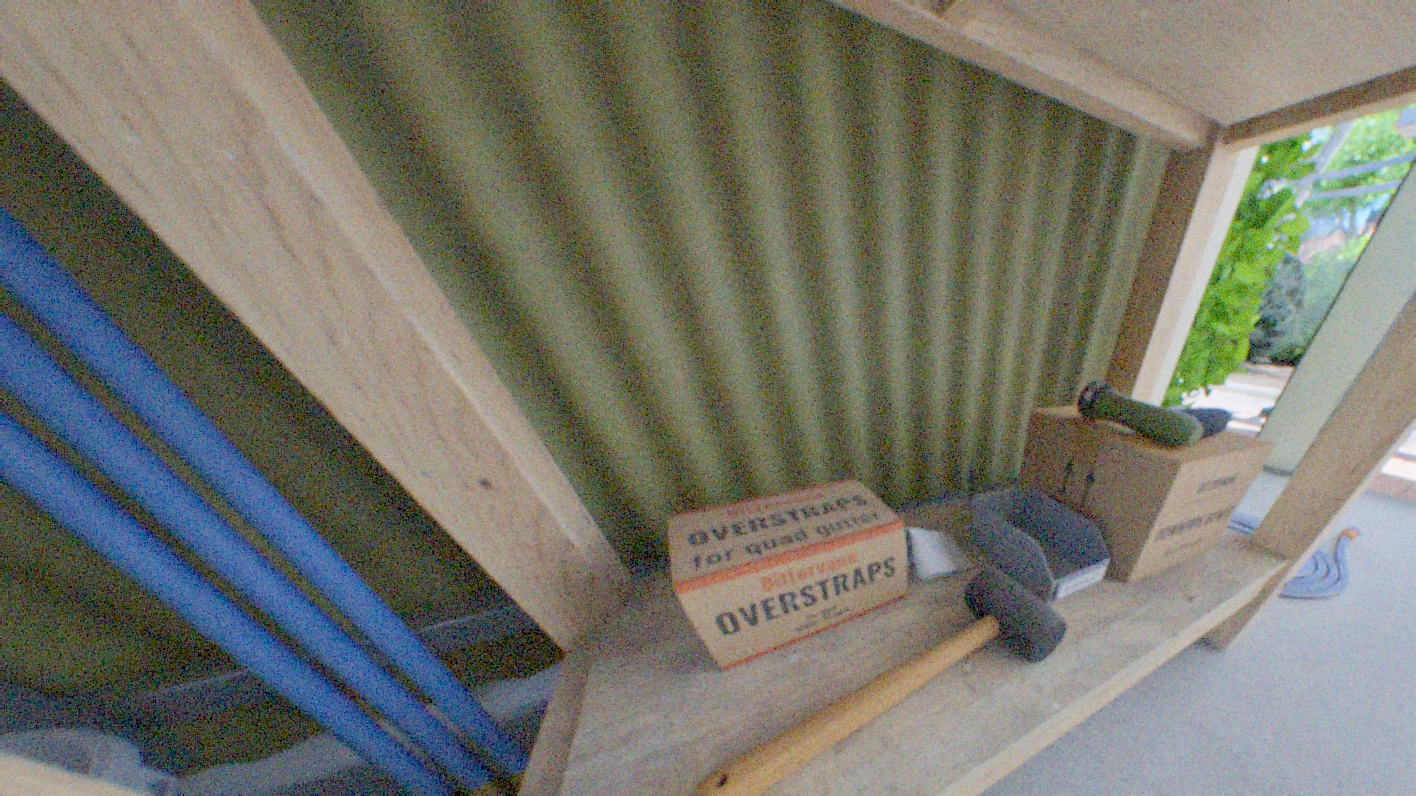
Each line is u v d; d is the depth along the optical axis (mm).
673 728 287
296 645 360
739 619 311
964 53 329
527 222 316
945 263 510
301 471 318
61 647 306
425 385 249
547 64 280
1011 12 314
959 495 713
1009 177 492
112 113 164
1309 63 339
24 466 201
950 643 329
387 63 248
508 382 358
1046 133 491
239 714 384
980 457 738
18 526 268
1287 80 364
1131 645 379
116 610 306
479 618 405
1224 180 513
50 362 198
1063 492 528
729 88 327
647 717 294
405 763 330
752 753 251
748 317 430
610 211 333
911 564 473
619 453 426
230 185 184
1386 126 9875
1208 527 487
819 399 521
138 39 160
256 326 207
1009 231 526
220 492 234
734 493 529
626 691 313
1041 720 305
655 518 482
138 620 314
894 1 277
